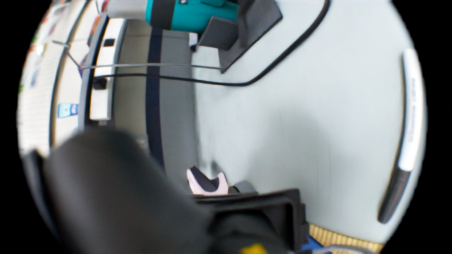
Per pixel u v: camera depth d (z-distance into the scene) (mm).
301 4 124
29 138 214
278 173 185
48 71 289
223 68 313
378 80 69
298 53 145
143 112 507
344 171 101
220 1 185
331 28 100
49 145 289
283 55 160
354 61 87
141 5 162
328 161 119
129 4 153
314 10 111
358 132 90
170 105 559
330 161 116
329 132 119
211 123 410
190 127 581
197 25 213
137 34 530
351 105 96
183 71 606
